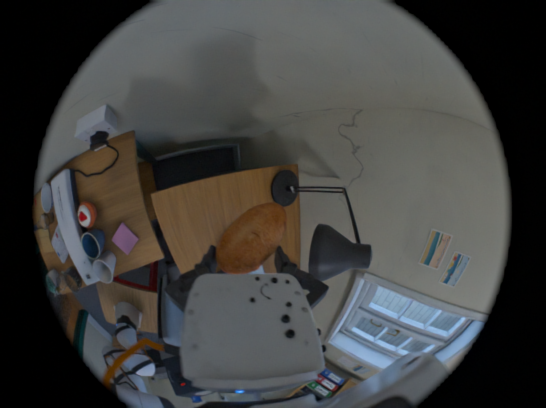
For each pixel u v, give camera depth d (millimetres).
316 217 682
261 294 97
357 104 310
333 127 463
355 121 384
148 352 683
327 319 806
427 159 224
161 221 351
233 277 116
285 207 677
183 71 119
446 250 198
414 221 311
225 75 172
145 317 417
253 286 106
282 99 325
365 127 365
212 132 580
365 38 52
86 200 149
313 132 544
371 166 401
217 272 507
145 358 174
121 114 127
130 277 573
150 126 267
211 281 105
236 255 156
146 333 766
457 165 129
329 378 640
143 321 404
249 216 177
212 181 437
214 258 167
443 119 117
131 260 284
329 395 434
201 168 1030
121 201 248
